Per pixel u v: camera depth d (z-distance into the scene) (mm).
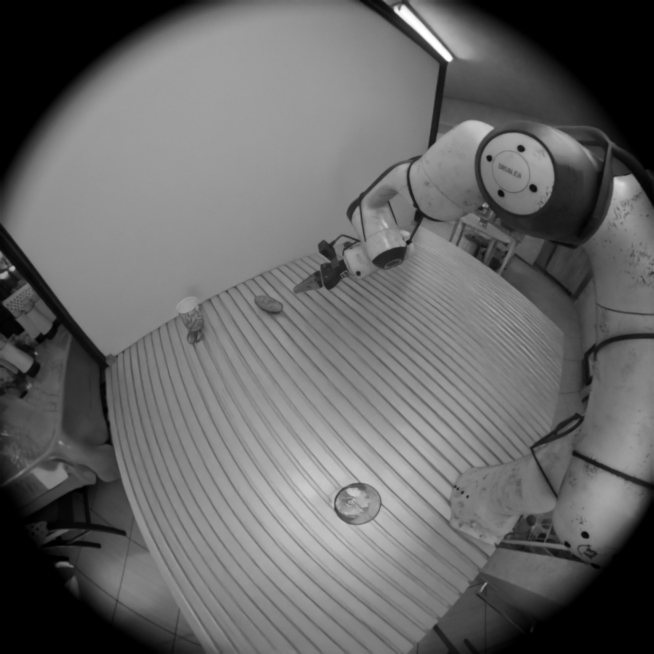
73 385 434
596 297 96
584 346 1550
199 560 228
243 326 630
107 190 255
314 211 753
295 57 261
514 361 585
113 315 458
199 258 588
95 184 222
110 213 298
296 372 544
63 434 283
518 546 481
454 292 782
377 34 250
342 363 565
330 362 573
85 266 313
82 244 277
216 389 499
